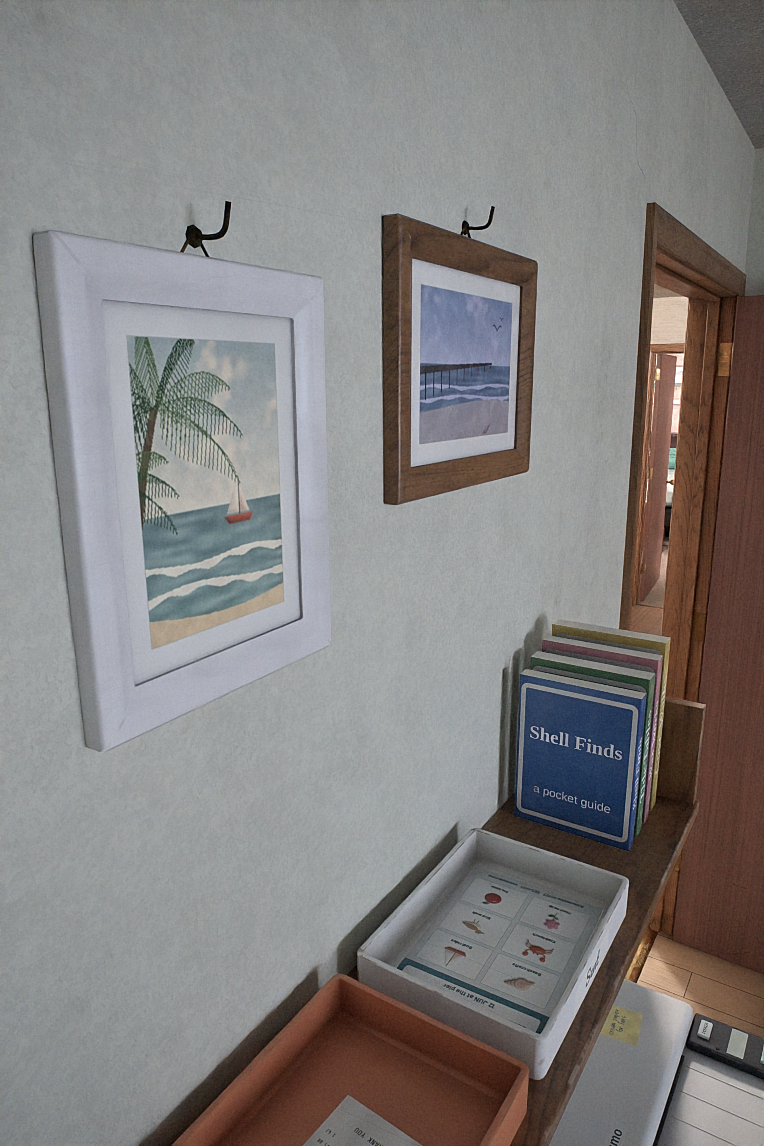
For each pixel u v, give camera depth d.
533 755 0.954
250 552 0.525
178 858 0.513
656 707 0.938
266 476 0.529
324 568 0.585
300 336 0.533
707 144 1.556
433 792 0.834
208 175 0.460
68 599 0.416
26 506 0.388
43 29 0.361
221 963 0.564
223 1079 0.583
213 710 0.524
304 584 0.575
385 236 0.619
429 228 0.648
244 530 0.517
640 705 0.864
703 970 2.368
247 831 0.571
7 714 0.393
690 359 2.131
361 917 0.734
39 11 0.358
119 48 0.397
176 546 0.468
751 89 1.616
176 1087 0.538
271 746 0.583
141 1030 0.502
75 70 0.378
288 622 0.571
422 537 0.741
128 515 0.434
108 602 0.419
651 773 0.966
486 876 0.854
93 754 0.443
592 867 0.809
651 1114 0.947
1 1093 0.415
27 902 0.416
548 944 0.748
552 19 0.847
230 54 0.462
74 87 0.379
